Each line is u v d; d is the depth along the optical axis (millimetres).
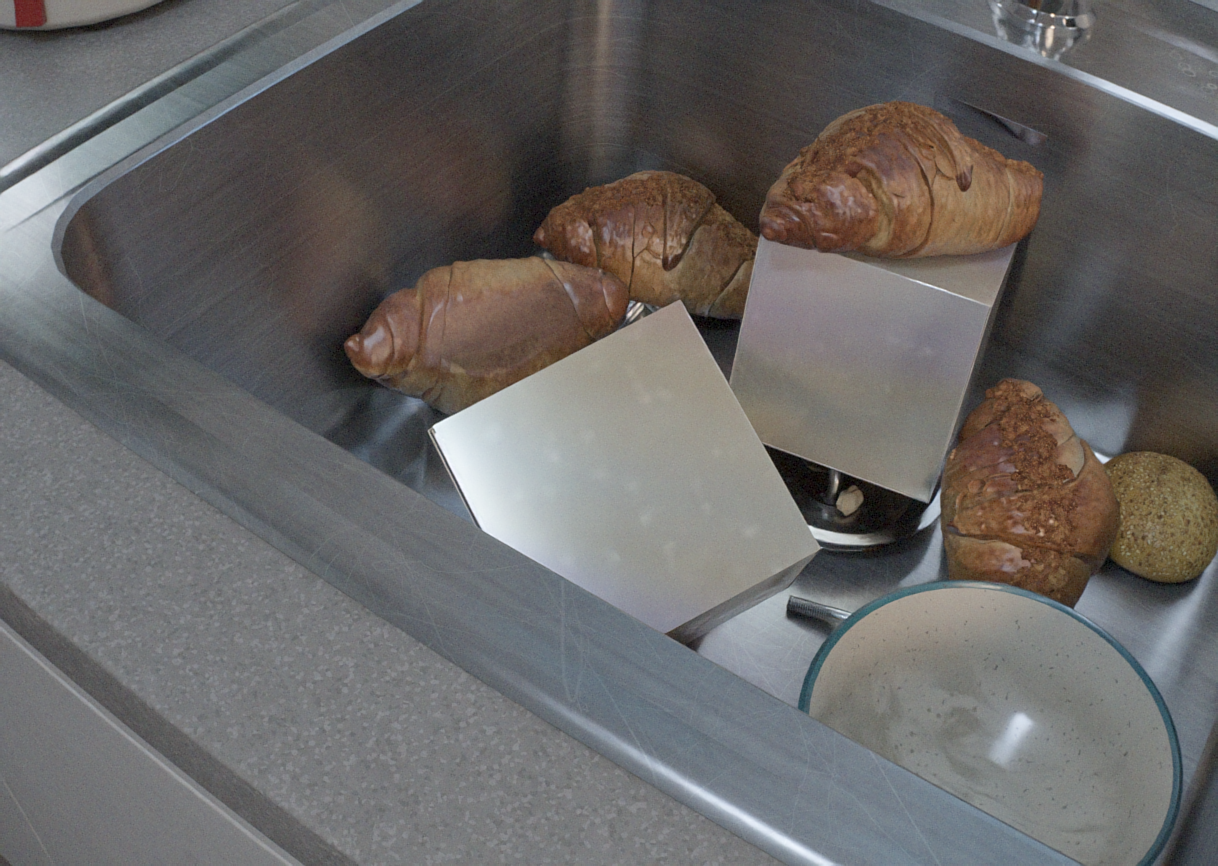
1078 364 648
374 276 636
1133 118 562
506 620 335
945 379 556
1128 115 562
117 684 321
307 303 601
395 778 304
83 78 525
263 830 319
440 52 609
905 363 560
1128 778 486
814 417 592
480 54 636
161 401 385
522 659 325
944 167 525
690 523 460
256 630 332
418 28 588
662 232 679
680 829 299
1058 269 626
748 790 302
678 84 698
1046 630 516
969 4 606
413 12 580
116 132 490
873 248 536
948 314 540
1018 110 594
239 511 356
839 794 304
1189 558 591
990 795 514
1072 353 646
